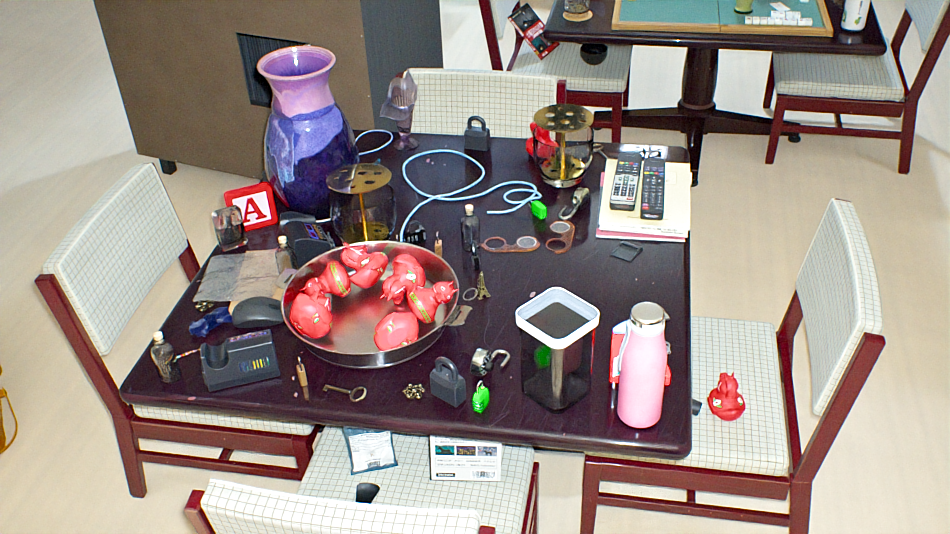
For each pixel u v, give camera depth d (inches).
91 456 91.16
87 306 74.98
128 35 118.88
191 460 82.13
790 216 119.91
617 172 82.60
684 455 59.41
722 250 114.55
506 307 70.88
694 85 131.12
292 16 107.11
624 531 81.85
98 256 76.93
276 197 84.66
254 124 118.99
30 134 145.40
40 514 85.68
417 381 64.75
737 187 125.88
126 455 83.04
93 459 90.84
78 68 164.68
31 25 181.65
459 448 68.59
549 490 85.77
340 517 51.99
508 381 64.43
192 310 71.96
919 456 87.43
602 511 83.66
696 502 84.08
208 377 64.04
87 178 133.98
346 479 71.44
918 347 99.37
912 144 124.13
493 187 84.33
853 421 91.24
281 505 52.76
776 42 107.98
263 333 65.91
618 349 62.10
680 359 65.58
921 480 85.17
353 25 104.50
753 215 120.39
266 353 64.61
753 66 155.58
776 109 125.15
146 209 83.47
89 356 76.05
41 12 187.02
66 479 88.93
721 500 84.16
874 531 80.93
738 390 77.56
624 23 111.52
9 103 154.43
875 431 90.11
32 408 96.79
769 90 141.57
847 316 66.26
